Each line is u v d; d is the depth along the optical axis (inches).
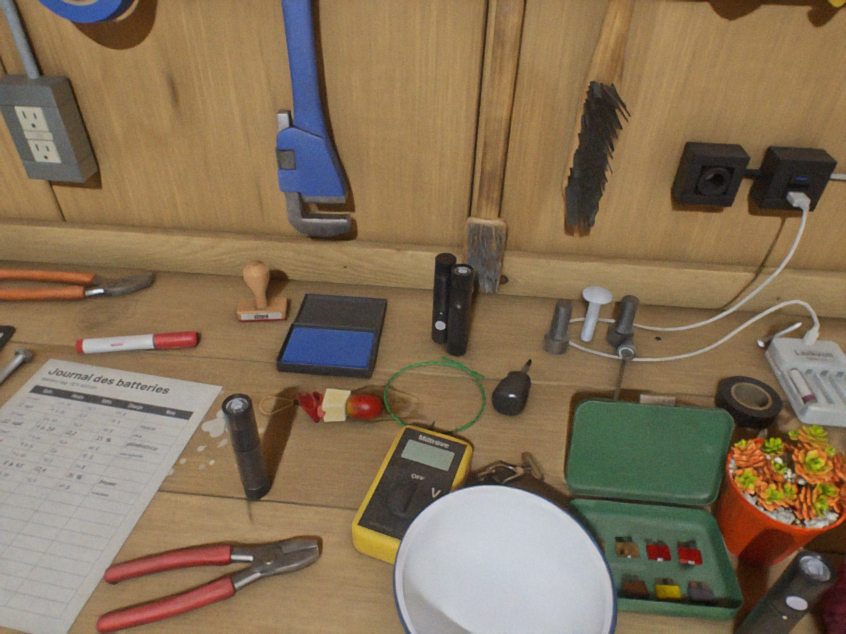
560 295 31.78
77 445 23.75
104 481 22.46
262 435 24.35
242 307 29.78
